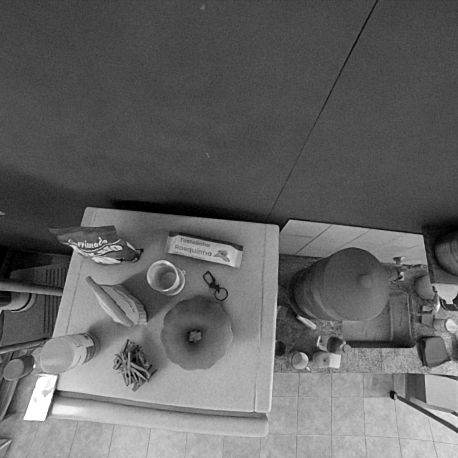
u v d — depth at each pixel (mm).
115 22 253
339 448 1720
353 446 1730
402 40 247
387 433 1774
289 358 1118
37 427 1637
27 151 519
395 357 1169
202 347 489
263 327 610
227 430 524
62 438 1624
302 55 279
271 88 335
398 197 595
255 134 437
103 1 235
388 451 1734
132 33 264
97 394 529
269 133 430
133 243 659
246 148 479
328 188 596
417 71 278
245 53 285
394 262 1236
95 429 1656
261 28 252
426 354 1161
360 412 1815
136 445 1642
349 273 740
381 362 1158
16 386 1710
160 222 684
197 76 323
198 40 271
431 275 695
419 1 217
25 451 1592
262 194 661
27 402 1681
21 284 757
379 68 281
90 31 264
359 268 747
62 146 496
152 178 621
